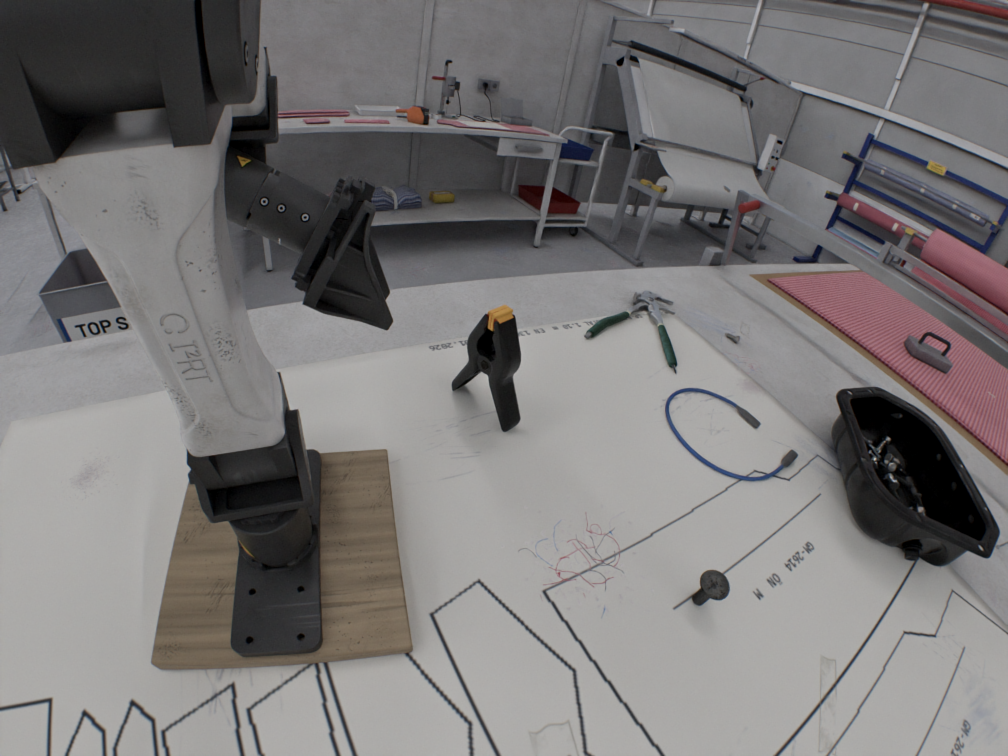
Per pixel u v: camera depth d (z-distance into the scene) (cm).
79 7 6.4
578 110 345.6
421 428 50.2
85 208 10.5
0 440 34.2
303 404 49.6
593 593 37.4
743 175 365.9
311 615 28.9
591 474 49.0
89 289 133.2
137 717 21.3
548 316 75.1
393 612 31.5
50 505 31.1
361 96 263.4
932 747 25.3
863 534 46.5
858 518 45.6
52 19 6.3
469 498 43.8
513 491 45.4
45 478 33.0
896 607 38.0
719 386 67.5
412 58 261.4
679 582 39.3
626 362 68.1
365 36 237.8
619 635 34.4
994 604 38.2
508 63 293.1
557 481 47.4
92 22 6.8
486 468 47.3
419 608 33.8
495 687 29.6
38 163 8.5
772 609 37.5
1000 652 32.6
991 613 37.1
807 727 28.0
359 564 34.1
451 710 27.7
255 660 26.0
